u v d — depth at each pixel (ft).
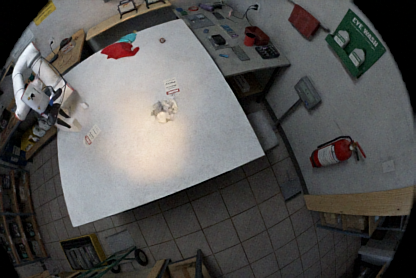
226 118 2.553
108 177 2.376
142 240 4.871
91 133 2.518
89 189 2.333
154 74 2.737
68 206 2.259
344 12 0.842
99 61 2.890
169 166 2.412
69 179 2.360
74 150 2.467
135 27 4.456
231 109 2.584
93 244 4.358
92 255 4.062
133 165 2.414
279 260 4.672
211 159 2.430
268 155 5.421
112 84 2.721
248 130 2.516
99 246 4.635
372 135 1.727
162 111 2.501
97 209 2.271
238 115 2.565
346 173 2.816
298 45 2.715
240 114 2.568
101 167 2.407
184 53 2.840
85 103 2.513
